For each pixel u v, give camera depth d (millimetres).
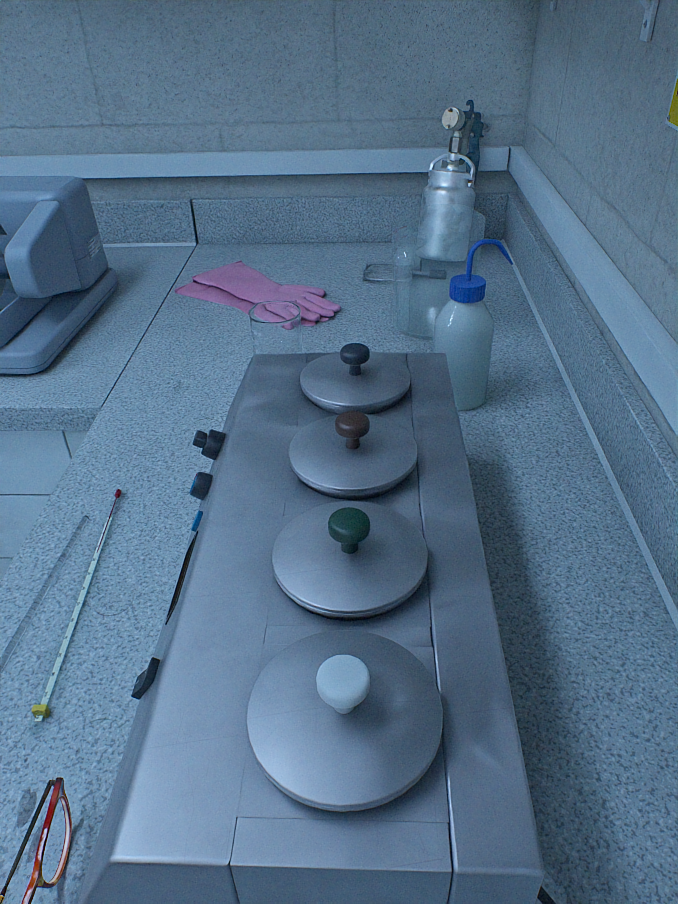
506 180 1350
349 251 1375
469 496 534
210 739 374
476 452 816
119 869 329
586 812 474
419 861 321
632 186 763
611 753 508
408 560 458
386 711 366
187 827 337
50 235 1019
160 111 1301
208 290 1220
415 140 1314
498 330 1074
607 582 644
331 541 472
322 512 500
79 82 1278
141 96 1288
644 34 715
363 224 1393
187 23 1216
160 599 643
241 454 587
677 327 651
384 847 327
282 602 452
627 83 778
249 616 443
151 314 1158
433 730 359
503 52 1223
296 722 362
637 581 644
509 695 391
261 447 594
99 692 563
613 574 652
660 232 689
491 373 966
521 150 1277
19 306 1020
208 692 398
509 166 1306
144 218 1403
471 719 379
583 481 766
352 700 346
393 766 343
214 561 484
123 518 737
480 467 792
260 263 1335
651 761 503
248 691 398
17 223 1074
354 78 1256
